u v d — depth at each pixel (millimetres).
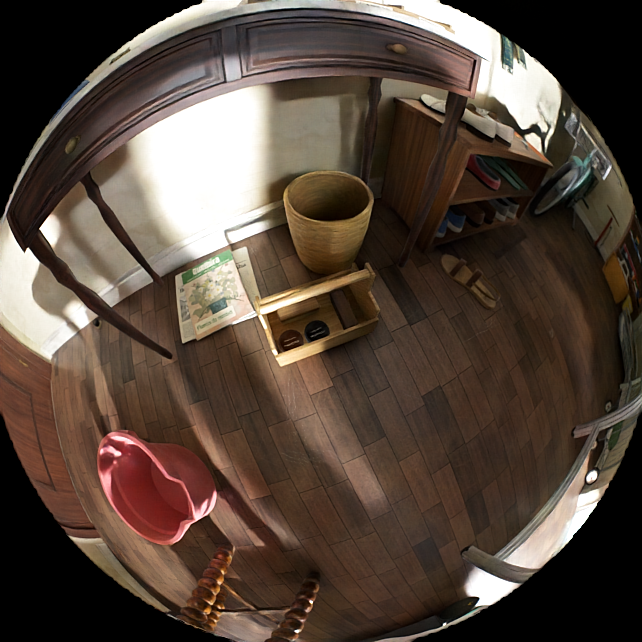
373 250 867
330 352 726
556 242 971
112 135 140
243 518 518
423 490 550
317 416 654
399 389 680
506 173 747
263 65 165
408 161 682
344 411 659
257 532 499
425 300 790
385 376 696
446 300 790
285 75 188
